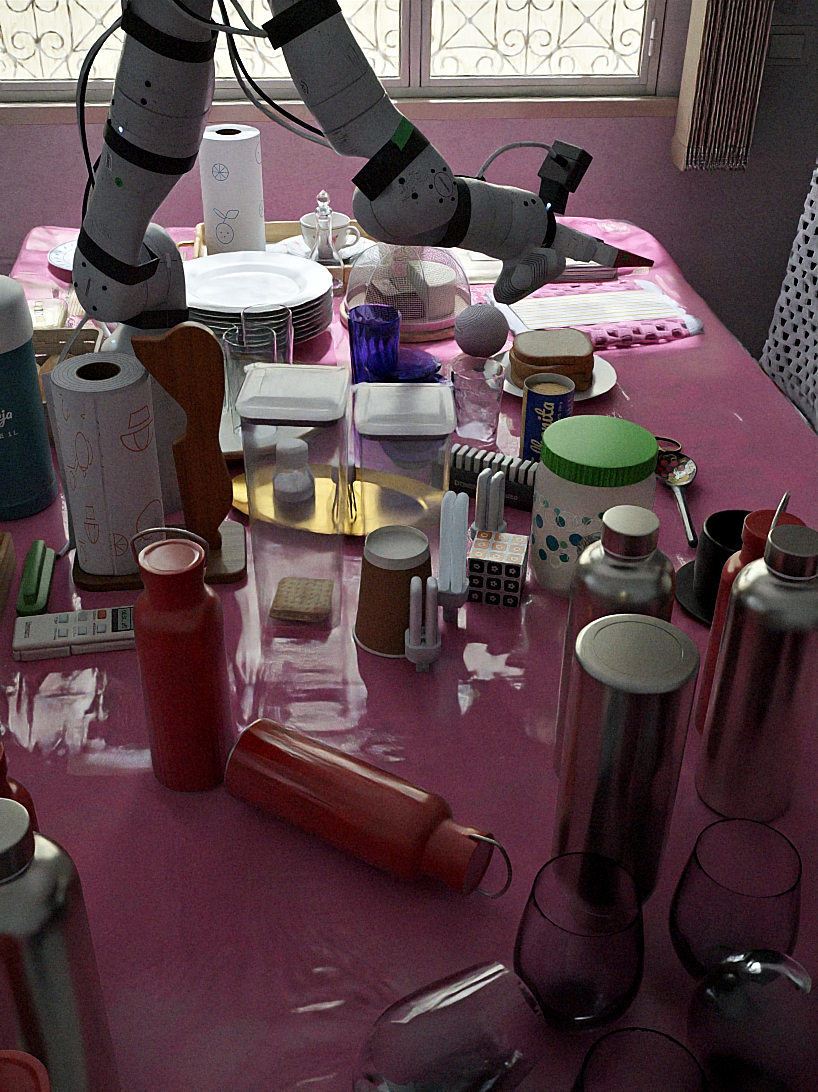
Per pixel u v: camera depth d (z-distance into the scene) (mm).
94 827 1017
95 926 931
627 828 839
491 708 1154
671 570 956
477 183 1200
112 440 1216
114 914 941
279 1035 854
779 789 1013
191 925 933
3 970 665
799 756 1006
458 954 915
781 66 2498
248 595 1302
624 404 1707
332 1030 858
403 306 1855
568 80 2470
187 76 1099
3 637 1233
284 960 908
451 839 933
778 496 1494
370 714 1143
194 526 1330
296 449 1420
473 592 1291
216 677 999
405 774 1076
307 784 972
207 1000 877
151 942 919
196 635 962
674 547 1397
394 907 951
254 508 1446
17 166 2423
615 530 930
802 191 2651
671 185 2608
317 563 1356
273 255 1958
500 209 1209
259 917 941
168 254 1297
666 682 776
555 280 2105
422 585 1191
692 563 1356
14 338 1318
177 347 1214
